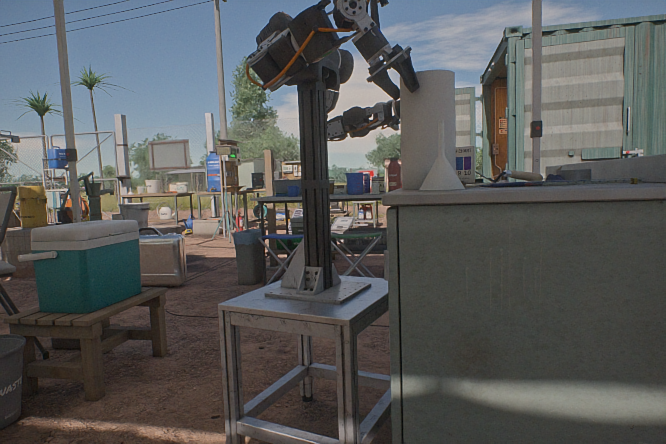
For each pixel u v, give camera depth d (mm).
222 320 1233
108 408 1638
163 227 4776
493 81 7181
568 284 682
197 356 2109
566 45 4682
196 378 1867
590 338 683
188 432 1458
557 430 706
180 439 1419
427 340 735
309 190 1291
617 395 683
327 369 1575
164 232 4456
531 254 689
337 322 1069
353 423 1079
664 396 669
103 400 1701
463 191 698
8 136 4425
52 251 1725
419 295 731
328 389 1726
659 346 664
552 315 691
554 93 4760
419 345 739
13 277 4152
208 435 1436
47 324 1683
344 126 1434
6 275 2048
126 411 1611
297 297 1249
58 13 2206
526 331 701
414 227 722
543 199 671
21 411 1638
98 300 1792
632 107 4545
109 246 1853
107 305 1844
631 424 682
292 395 1687
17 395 1574
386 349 2112
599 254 669
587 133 4698
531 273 692
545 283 689
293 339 2292
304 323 1114
